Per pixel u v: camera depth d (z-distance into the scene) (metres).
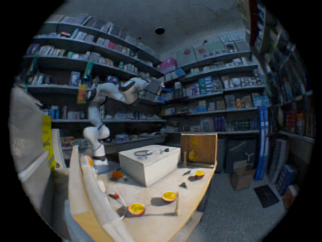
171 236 0.112
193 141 0.600
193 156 0.557
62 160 0.396
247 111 1.357
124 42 1.425
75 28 0.538
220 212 0.577
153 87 0.533
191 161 0.615
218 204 0.720
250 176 0.777
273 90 0.864
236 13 0.593
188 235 0.314
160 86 0.515
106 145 1.160
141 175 0.387
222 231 0.308
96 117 0.683
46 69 0.488
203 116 2.006
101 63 1.073
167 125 2.648
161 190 0.345
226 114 1.667
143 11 1.033
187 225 0.424
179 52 2.049
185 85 2.272
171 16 1.227
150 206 0.243
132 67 1.585
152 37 1.968
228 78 1.453
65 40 0.486
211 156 0.525
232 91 1.499
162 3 0.840
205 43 1.781
